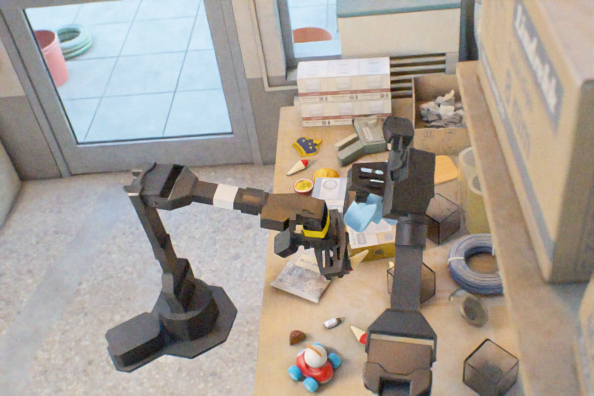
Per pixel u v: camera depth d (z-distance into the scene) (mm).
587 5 528
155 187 1383
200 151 3291
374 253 1760
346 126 2183
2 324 2789
